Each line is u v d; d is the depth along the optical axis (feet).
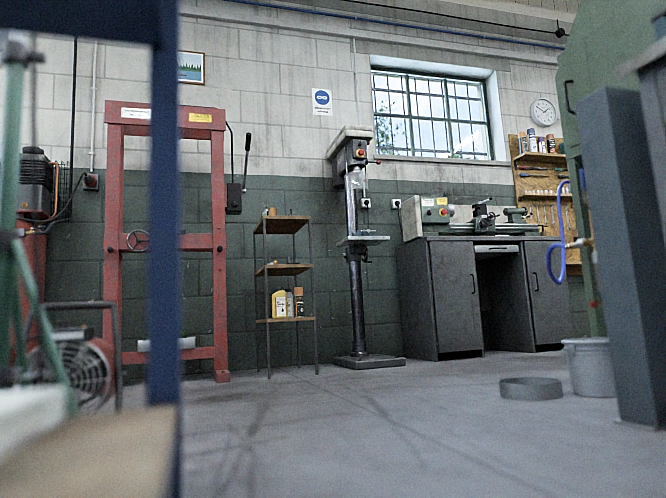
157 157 2.007
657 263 3.749
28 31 1.920
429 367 8.583
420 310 10.162
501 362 8.755
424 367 8.629
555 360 8.591
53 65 9.959
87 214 9.668
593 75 5.716
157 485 0.908
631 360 3.677
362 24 12.391
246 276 10.401
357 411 4.862
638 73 3.603
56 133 9.752
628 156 3.852
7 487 0.946
